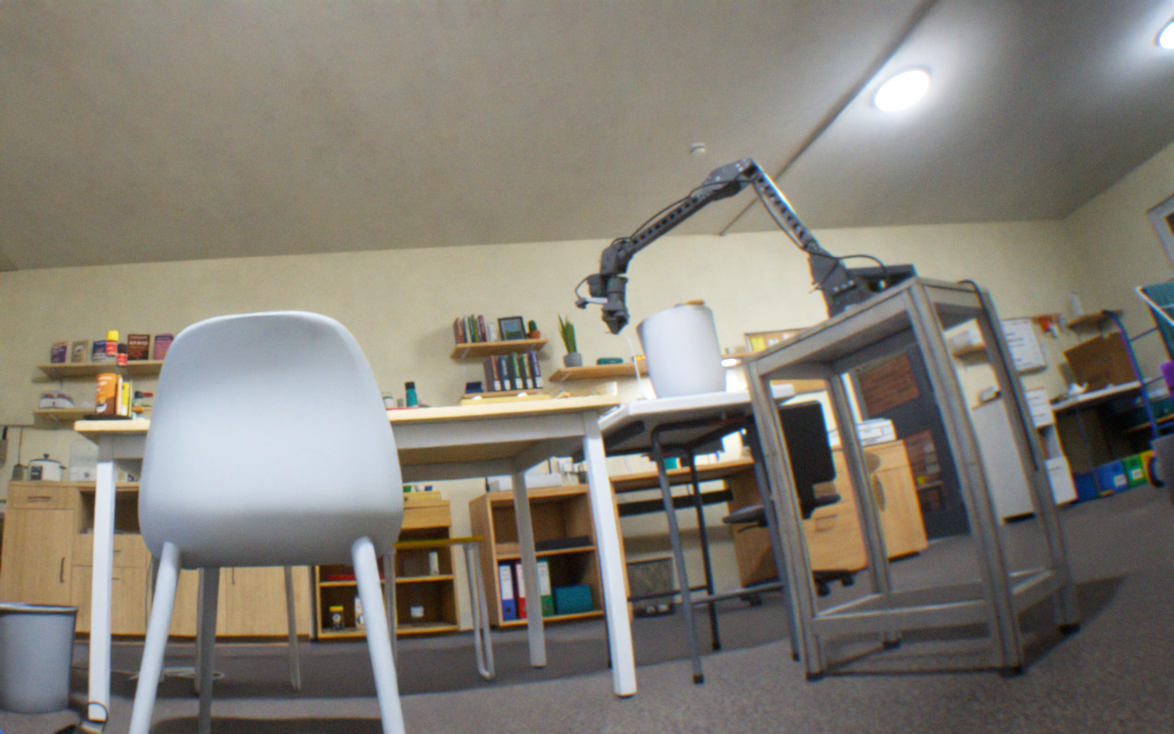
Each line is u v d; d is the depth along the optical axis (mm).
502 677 1812
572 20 2621
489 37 2737
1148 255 3140
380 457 1079
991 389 3439
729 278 4201
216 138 3394
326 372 1127
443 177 3736
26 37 2704
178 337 1189
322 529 1009
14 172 3618
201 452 1094
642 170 3644
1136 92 2474
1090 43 2234
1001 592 725
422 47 2804
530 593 1994
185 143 3427
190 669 2228
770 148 3391
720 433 1776
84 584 3362
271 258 4594
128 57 2845
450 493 3814
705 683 1281
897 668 955
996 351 995
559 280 4327
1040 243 3979
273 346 1142
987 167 3408
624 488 3538
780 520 1227
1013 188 3628
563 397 1600
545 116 3220
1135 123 2737
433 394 4084
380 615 938
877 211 4019
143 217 4100
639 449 1938
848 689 929
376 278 4458
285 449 1068
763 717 918
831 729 756
